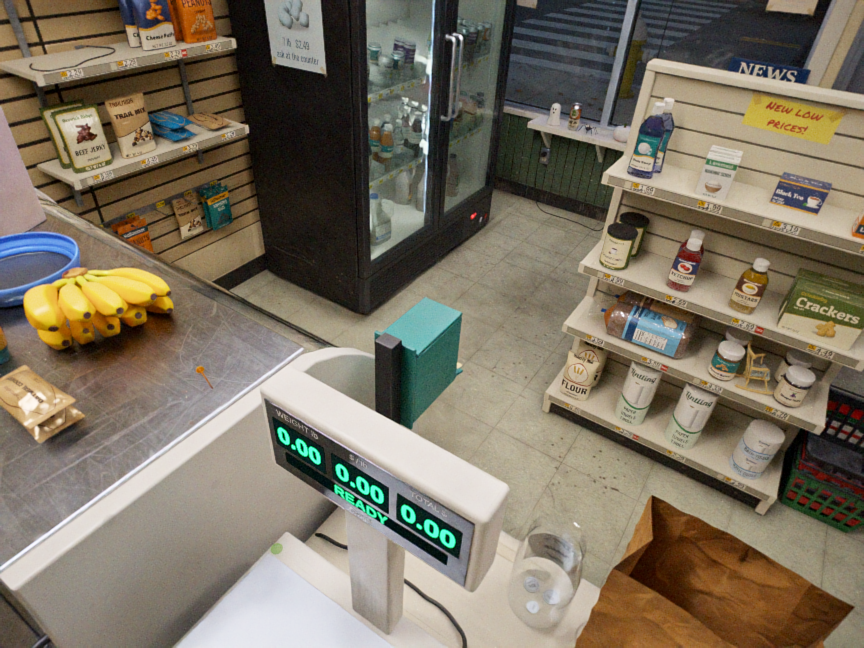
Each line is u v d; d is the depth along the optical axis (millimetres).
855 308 1600
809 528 2034
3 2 1761
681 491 2135
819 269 1798
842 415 2198
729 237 1903
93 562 578
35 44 1888
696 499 2110
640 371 2059
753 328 1763
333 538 914
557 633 813
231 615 694
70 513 574
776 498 2131
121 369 744
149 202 2454
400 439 506
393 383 787
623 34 3294
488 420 2375
